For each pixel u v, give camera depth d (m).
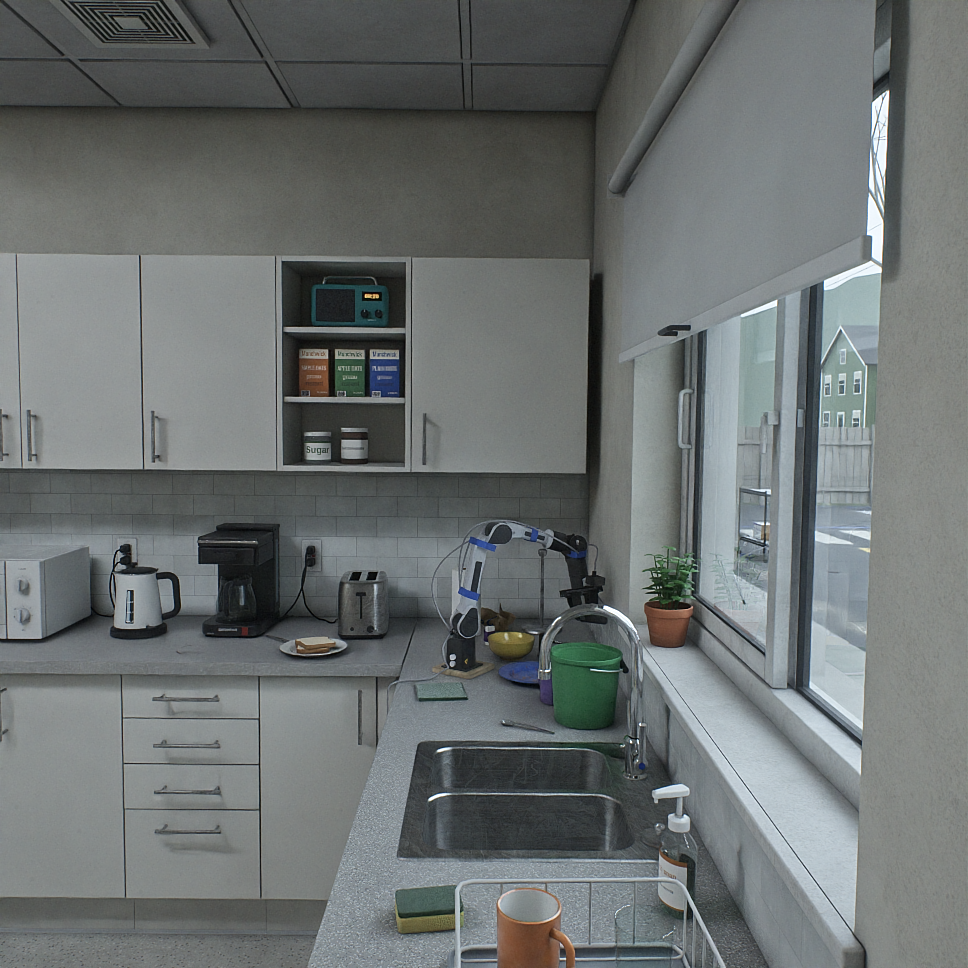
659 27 1.985
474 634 2.498
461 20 2.409
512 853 1.462
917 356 0.797
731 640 1.841
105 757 2.660
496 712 2.178
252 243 3.130
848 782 1.240
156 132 3.102
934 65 0.772
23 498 3.186
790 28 1.050
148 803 2.671
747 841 1.265
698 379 2.163
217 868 2.685
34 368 2.832
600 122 2.972
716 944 1.216
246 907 2.761
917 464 0.795
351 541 3.199
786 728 1.491
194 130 3.102
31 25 2.664
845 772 1.250
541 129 3.103
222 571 3.062
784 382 1.545
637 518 2.296
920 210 0.794
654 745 1.936
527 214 3.124
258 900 2.760
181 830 2.634
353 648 2.777
